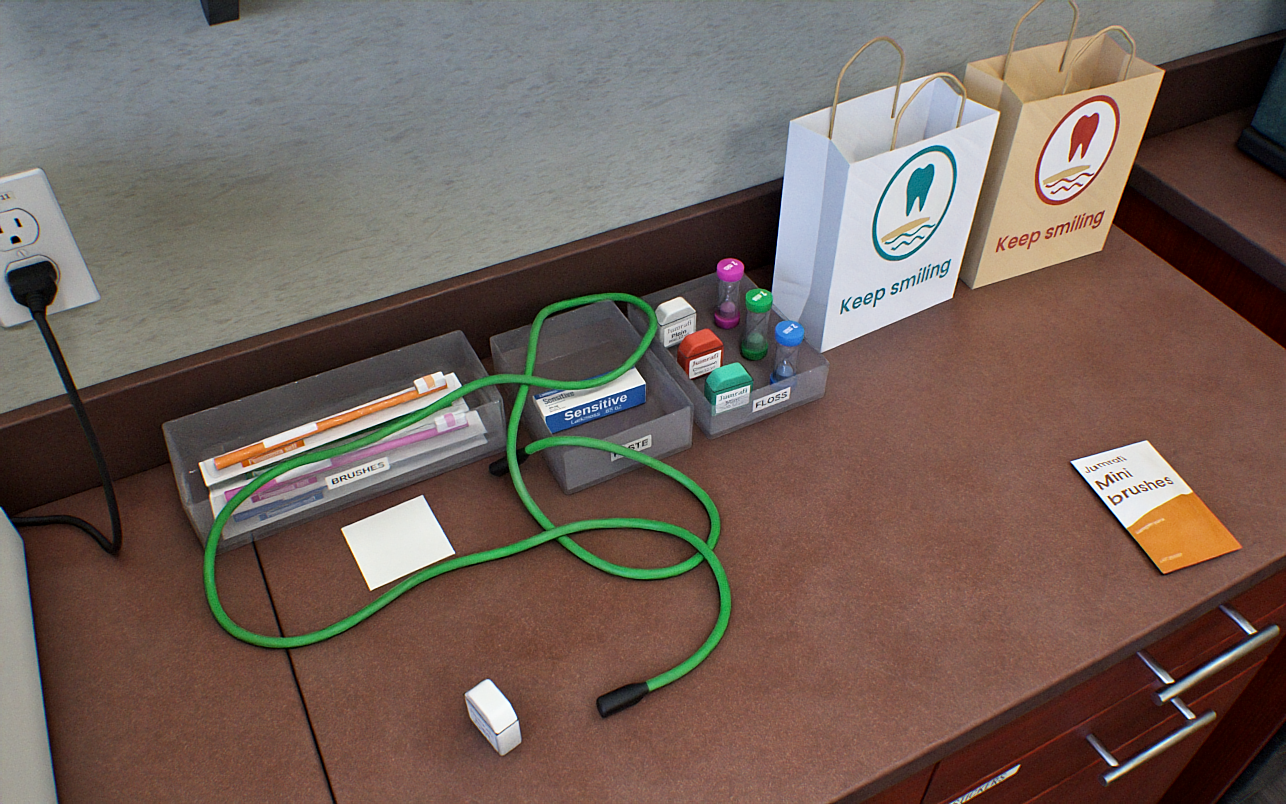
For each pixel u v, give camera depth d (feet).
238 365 2.791
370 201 2.731
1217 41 3.961
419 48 2.530
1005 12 3.352
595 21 2.701
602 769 2.252
